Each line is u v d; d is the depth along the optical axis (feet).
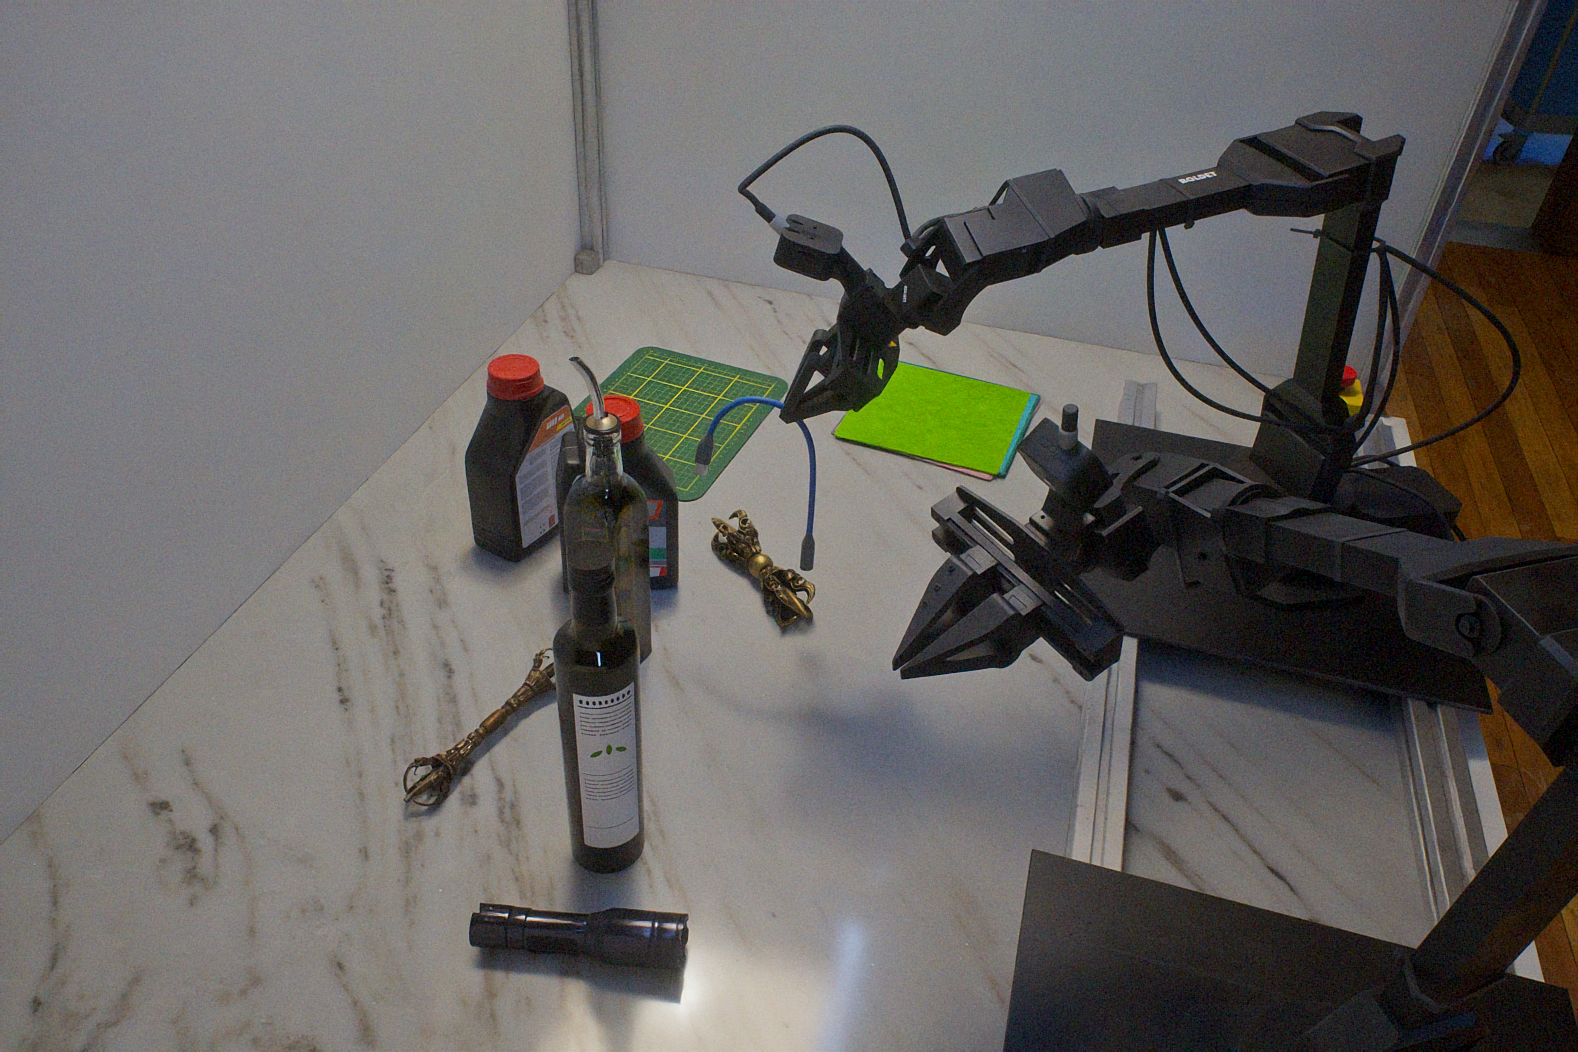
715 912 3.046
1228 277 5.192
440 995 2.833
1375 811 3.416
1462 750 3.439
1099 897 2.957
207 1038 2.725
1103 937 2.868
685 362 5.215
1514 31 4.306
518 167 5.082
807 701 3.647
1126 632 3.749
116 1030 2.731
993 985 2.922
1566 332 12.487
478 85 4.624
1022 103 5.011
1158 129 4.921
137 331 3.188
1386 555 1.910
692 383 5.078
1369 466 4.593
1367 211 3.258
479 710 3.554
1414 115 4.635
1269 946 2.872
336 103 3.803
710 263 5.857
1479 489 10.099
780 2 5.049
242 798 3.259
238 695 3.556
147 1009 2.774
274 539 3.962
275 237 3.650
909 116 5.173
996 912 3.087
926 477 4.625
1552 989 2.821
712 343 5.379
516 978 2.876
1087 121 4.981
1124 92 4.876
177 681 3.589
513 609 3.912
